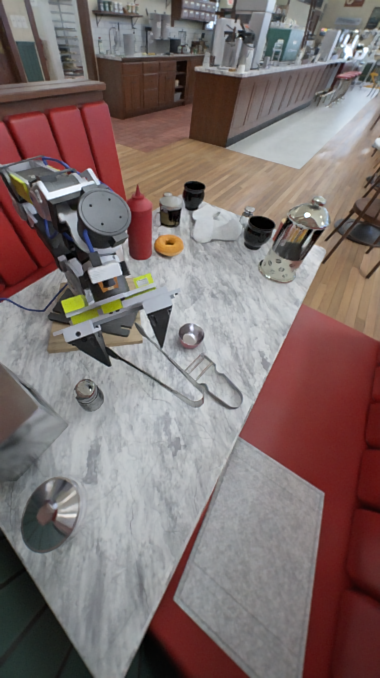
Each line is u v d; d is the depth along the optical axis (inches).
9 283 39.49
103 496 14.61
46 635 12.98
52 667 11.82
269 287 27.52
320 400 30.00
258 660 17.23
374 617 16.69
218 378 19.96
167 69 187.66
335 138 176.19
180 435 17.01
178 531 13.75
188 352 21.44
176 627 18.07
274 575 19.99
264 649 17.56
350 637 17.06
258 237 29.64
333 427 27.97
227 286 27.30
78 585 12.25
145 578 12.51
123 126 170.33
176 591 19.17
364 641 16.33
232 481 24.06
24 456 14.02
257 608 18.80
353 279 71.91
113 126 169.00
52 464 15.54
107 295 12.75
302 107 240.56
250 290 27.05
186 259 30.17
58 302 23.26
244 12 121.53
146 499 14.61
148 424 17.39
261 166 130.83
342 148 160.38
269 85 153.59
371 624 16.59
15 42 127.83
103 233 10.12
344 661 16.51
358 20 410.44
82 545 13.19
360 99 305.72
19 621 12.40
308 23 323.71
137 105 182.74
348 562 20.22
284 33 150.07
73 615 11.62
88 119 38.97
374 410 28.22
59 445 16.26
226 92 130.22
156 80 184.61
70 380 19.25
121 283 13.21
